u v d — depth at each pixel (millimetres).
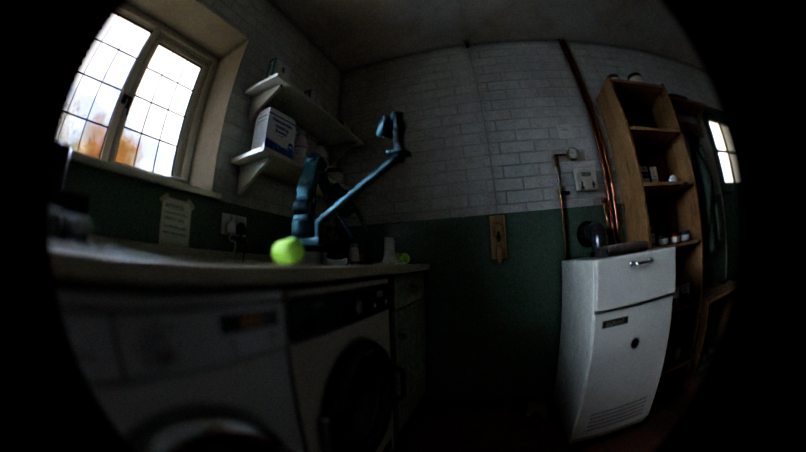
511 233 1493
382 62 1936
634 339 689
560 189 1389
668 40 865
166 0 556
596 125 1336
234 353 384
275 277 464
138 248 585
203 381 306
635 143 1172
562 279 1315
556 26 1327
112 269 175
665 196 1114
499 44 1637
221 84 1065
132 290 249
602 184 1319
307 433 508
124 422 129
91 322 143
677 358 756
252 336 434
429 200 1679
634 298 713
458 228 1600
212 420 264
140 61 638
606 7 948
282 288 564
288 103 1259
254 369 422
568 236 1372
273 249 650
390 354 1100
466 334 1500
